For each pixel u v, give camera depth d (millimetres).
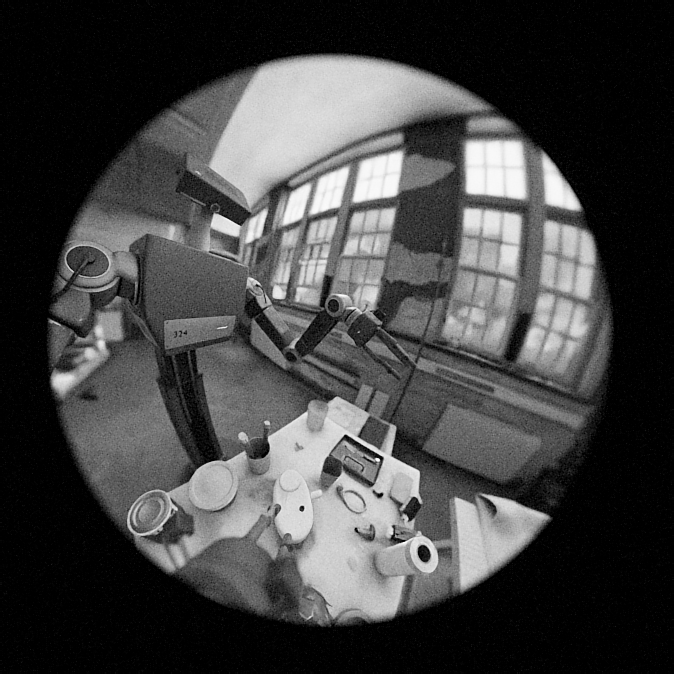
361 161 1340
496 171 545
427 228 1000
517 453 563
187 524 55
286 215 2409
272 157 1270
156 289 165
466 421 866
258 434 1092
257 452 369
